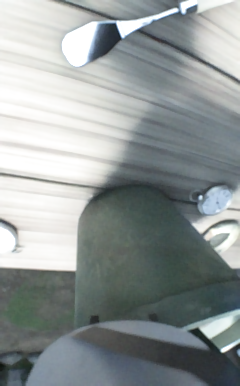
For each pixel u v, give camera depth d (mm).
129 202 230
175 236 190
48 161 220
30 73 168
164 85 198
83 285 192
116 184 257
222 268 171
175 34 172
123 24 159
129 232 198
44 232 278
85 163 231
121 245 189
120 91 194
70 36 155
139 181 262
